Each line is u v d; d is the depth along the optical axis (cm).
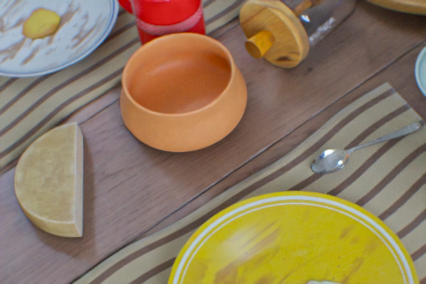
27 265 94.4
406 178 95.5
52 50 110.7
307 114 101.9
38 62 109.4
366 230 90.8
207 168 99.1
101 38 109.1
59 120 104.6
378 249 89.7
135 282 91.6
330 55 106.6
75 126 100.8
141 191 98.3
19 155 102.7
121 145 102.2
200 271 90.5
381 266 88.8
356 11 110.3
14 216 98.2
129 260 93.1
